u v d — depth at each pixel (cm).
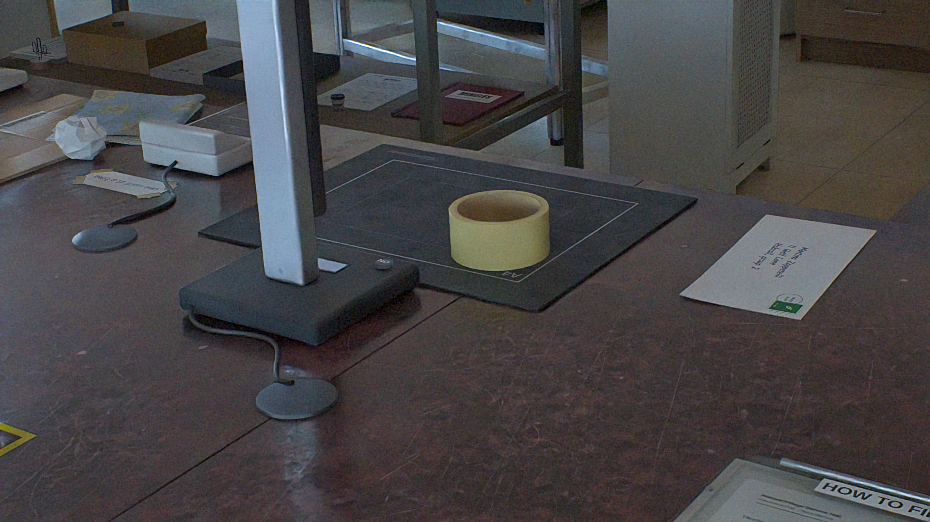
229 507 107.4
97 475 112.3
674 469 109.3
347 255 142.3
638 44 391.4
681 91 390.2
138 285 144.6
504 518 104.4
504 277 141.5
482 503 106.3
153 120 175.1
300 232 134.0
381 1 627.8
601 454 111.7
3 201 167.9
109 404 122.5
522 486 108.1
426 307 136.9
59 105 199.7
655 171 401.9
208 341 132.5
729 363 124.1
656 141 398.7
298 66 129.8
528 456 111.9
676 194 159.3
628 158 404.5
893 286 136.4
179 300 137.5
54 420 120.5
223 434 117.1
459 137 380.1
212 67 440.1
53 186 171.7
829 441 111.9
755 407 117.1
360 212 158.8
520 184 164.3
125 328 135.8
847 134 445.3
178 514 106.8
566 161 426.1
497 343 129.5
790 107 471.4
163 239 155.2
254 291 135.6
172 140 172.9
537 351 127.7
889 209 389.5
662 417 116.3
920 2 484.8
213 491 109.4
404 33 534.5
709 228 151.0
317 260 136.7
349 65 443.5
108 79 441.7
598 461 110.8
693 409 117.3
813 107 470.3
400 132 383.4
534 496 106.8
